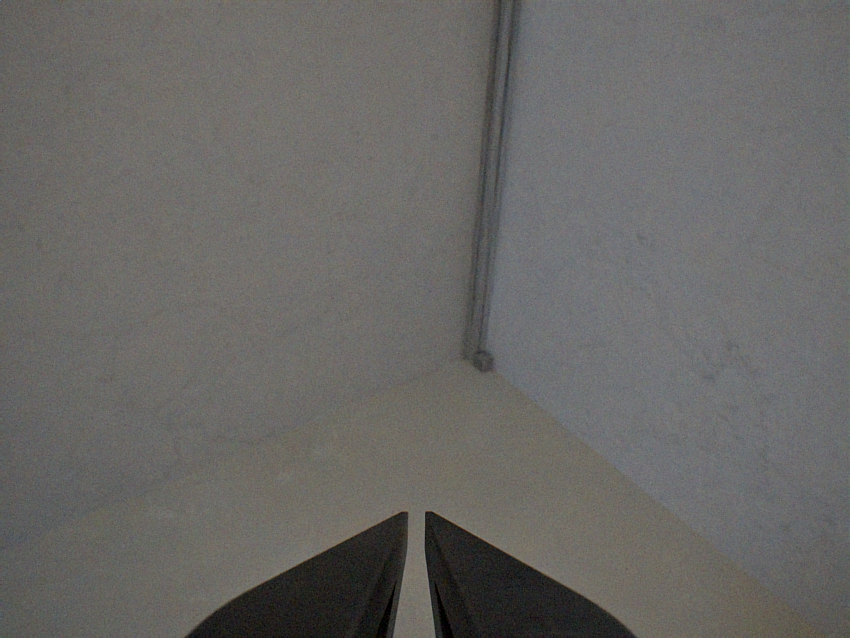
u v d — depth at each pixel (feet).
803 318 1.493
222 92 1.588
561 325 2.224
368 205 2.031
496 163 2.214
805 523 1.650
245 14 1.531
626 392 2.057
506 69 2.037
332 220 1.976
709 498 1.898
